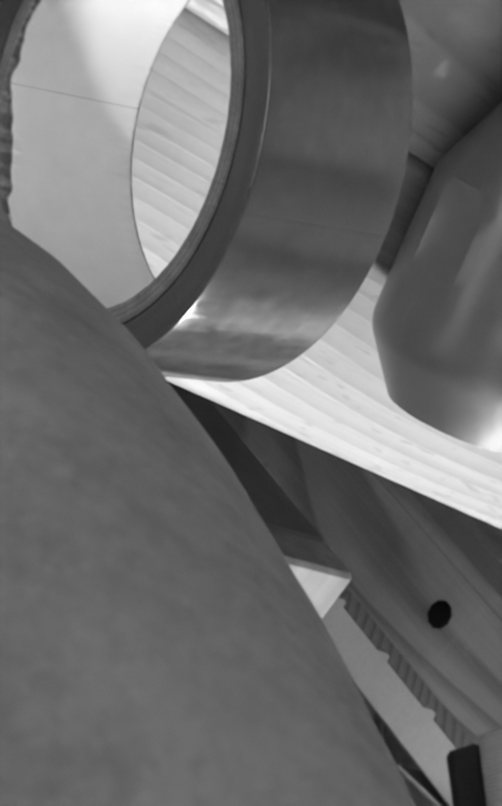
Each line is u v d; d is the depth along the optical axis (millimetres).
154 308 208
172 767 84
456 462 331
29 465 92
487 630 730
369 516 780
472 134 278
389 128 207
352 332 300
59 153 240
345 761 87
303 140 200
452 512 791
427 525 761
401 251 283
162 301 207
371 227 208
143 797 83
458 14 273
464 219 273
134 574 89
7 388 95
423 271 277
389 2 210
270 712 87
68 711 84
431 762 864
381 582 767
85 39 238
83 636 86
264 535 97
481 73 282
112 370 100
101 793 83
